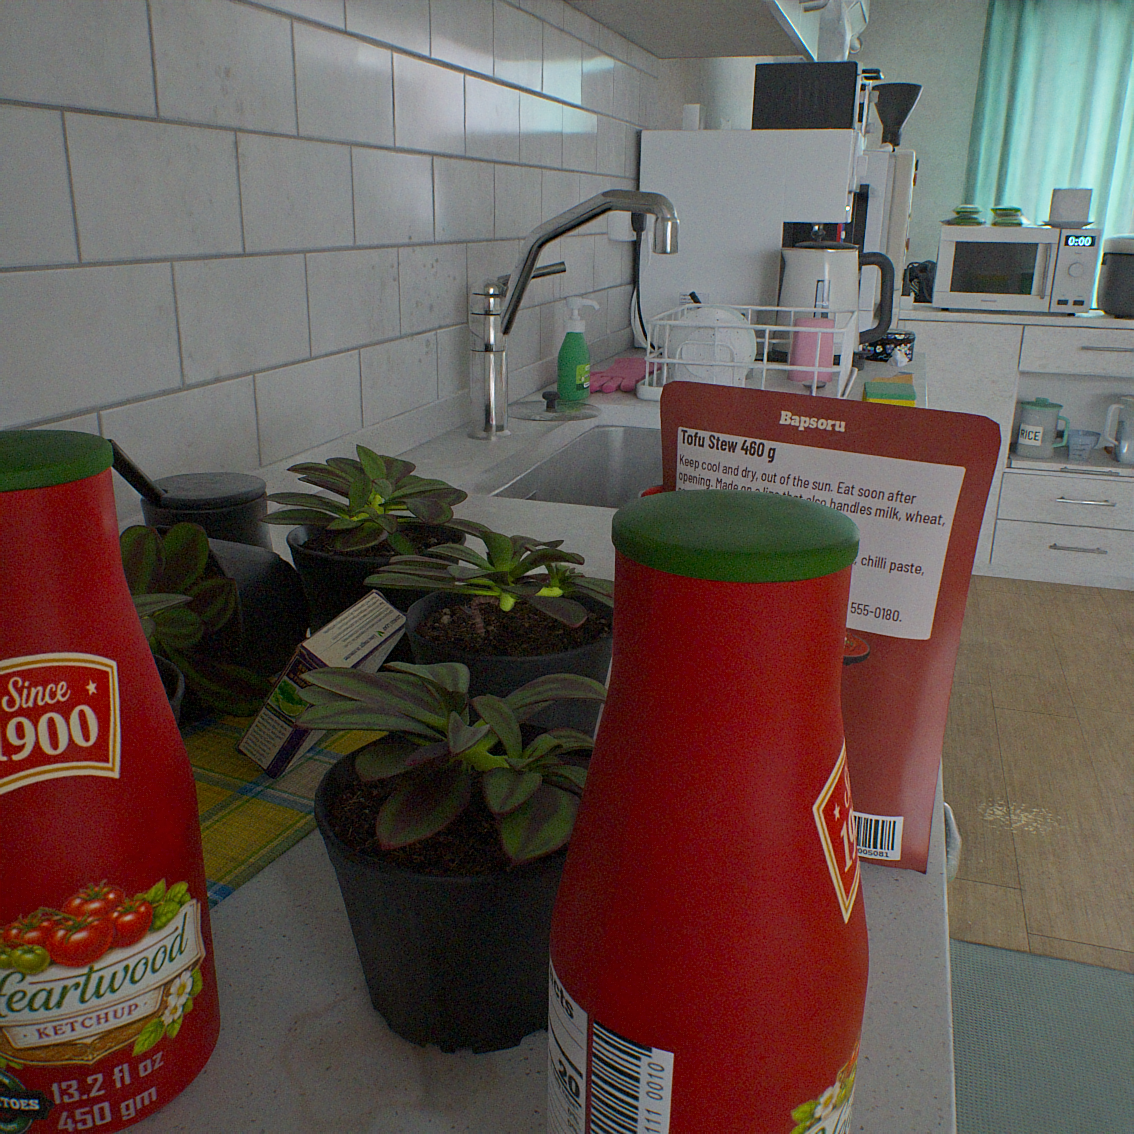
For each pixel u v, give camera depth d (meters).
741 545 0.219
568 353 1.593
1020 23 5.528
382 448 1.203
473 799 0.386
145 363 0.820
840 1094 0.258
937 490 0.417
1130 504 3.376
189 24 0.826
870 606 0.436
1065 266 3.234
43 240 0.711
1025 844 2.073
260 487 0.743
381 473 0.660
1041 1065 1.528
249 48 0.901
